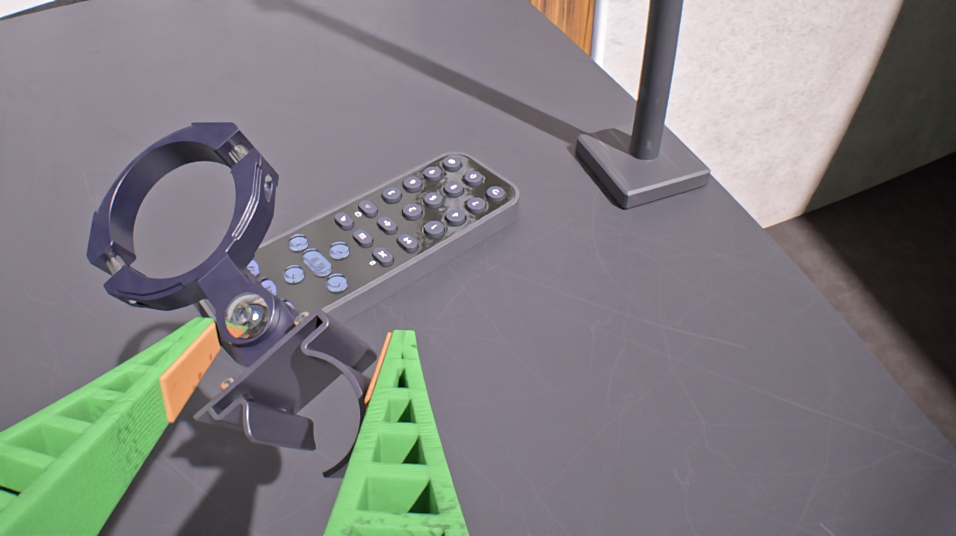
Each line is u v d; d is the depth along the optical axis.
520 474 0.238
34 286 0.333
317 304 0.303
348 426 0.262
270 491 0.237
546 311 0.308
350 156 0.420
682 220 0.351
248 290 0.131
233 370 0.288
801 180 1.321
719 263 0.321
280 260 0.328
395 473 0.081
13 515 0.064
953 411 0.879
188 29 0.593
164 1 0.655
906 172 1.459
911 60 1.238
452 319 0.308
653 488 0.224
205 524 0.223
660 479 0.227
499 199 0.357
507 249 0.345
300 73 0.512
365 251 0.331
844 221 1.346
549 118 0.442
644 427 0.249
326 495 0.235
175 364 0.113
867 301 1.139
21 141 0.456
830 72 1.175
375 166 0.410
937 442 0.208
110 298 0.326
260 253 0.333
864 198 1.401
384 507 0.081
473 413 0.264
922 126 1.380
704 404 0.253
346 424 0.263
